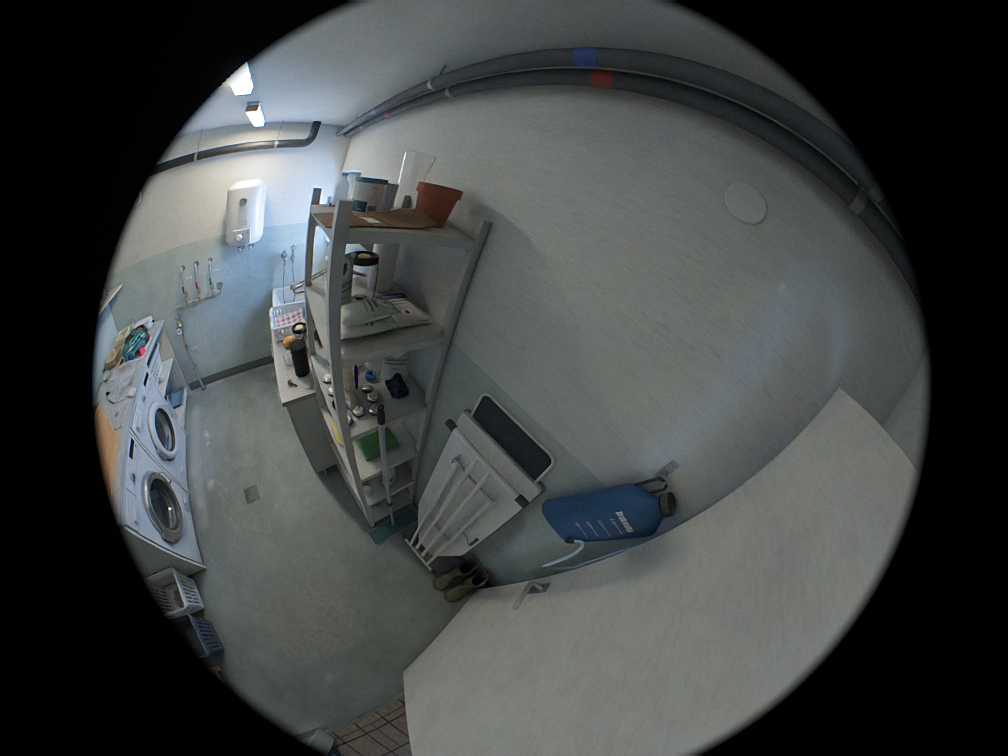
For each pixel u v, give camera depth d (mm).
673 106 198
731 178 214
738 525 242
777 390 278
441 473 982
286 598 695
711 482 398
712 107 127
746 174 189
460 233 608
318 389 1023
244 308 1332
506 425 737
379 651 742
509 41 175
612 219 396
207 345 1114
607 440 550
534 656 358
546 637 408
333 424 1032
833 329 168
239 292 1206
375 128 820
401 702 482
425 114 572
